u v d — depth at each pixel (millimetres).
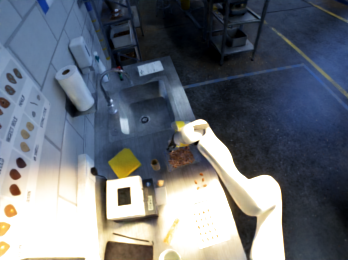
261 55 3031
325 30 3362
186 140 669
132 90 1534
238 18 2437
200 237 857
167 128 1236
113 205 856
